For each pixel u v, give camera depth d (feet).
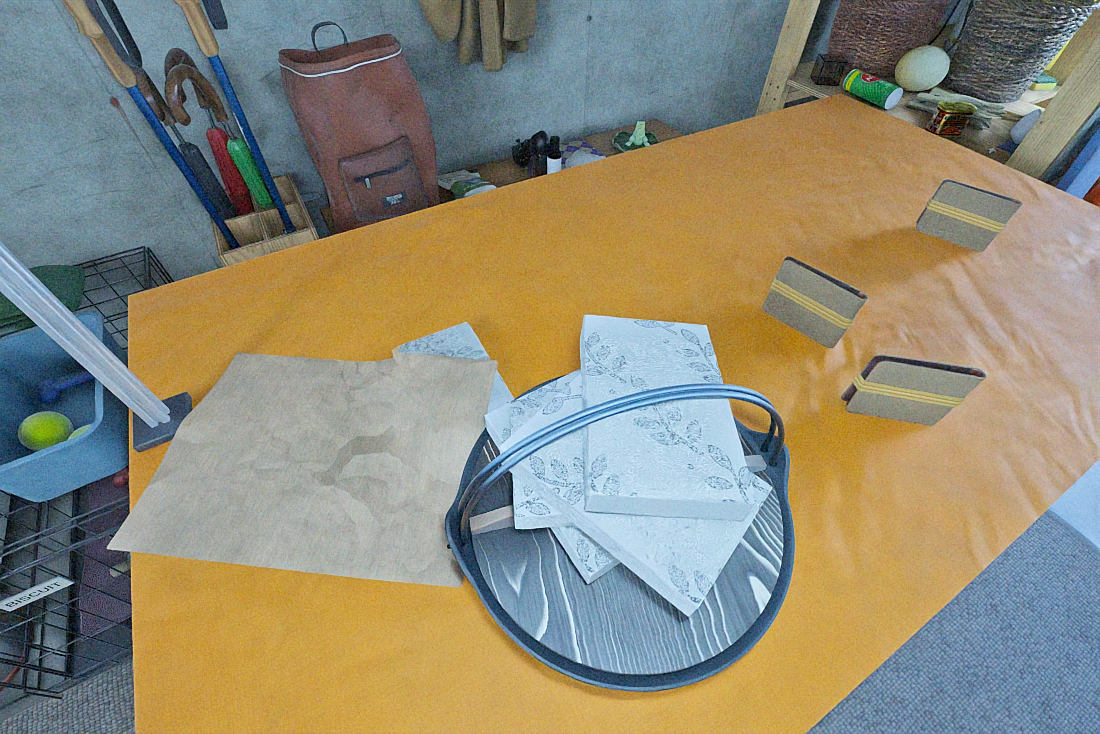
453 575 1.500
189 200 3.975
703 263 2.528
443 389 1.855
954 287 2.424
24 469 2.220
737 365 2.076
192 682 1.314
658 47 5.259
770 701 1.299
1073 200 2.989
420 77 4.254
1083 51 5.426
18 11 2.834
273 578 1.496
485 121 4.832
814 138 3.486
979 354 2.129
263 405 1.916
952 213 2.592
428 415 1.790
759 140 3.452
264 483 1.699
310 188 4.408
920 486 1.714
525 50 4.362
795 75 5.743
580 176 3.095
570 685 1.322
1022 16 4.690
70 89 3.177
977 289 2.417
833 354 2.121
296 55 3.454
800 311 2.151
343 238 2.646
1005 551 3.987
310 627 1.408
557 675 1.337
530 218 2.783
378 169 3.679
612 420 0.985
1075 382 2.029
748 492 0.899
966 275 2.488
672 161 3.235
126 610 3.605
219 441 1.802
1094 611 3.680
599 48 4.922
